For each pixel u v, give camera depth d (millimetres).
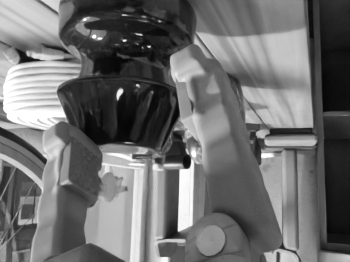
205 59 151
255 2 227
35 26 273
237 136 118
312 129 669
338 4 1068
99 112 181
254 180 105
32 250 139
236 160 111
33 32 284
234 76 375
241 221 98
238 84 378
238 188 104
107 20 182
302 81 384
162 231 776
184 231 824
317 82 993
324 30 1241
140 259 1241
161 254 841
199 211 1338
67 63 315
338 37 1292
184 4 197
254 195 100
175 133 778
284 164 717
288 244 690
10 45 313
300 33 269
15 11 250
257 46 296
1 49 323
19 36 293
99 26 186
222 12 241
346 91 1374
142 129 187
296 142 647
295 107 502
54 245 134
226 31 270
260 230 95
